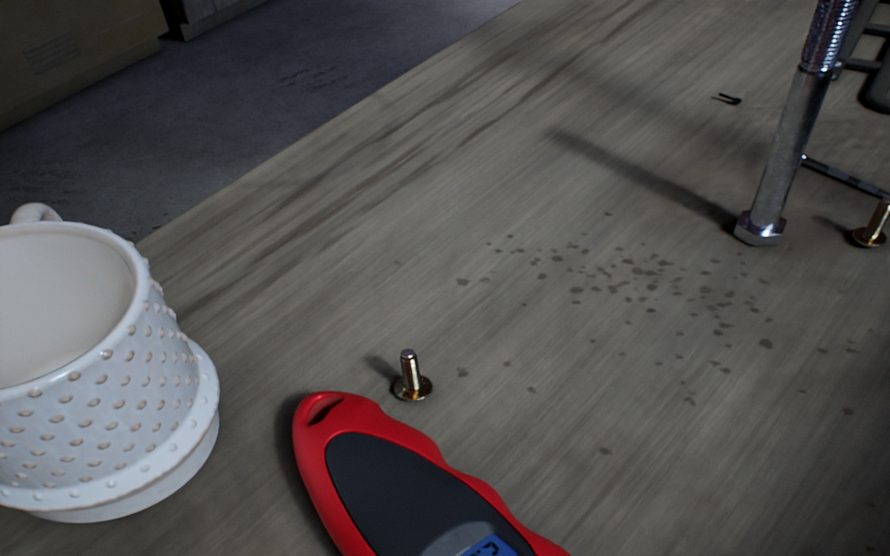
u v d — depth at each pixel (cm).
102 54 203.1
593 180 41.7
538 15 53.8
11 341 30.8
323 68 211.0
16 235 27.6
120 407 25.2
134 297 24.9
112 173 184.3
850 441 30.4
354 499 26.4
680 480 29.6
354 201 41.4
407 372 31.3
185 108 201.3
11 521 29.7
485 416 32.0
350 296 36.8
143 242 40.0
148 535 29.1
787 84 46.9
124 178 182.8
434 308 36.1
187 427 28.5
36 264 28.9
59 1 187.5
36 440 24.4
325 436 28.3
